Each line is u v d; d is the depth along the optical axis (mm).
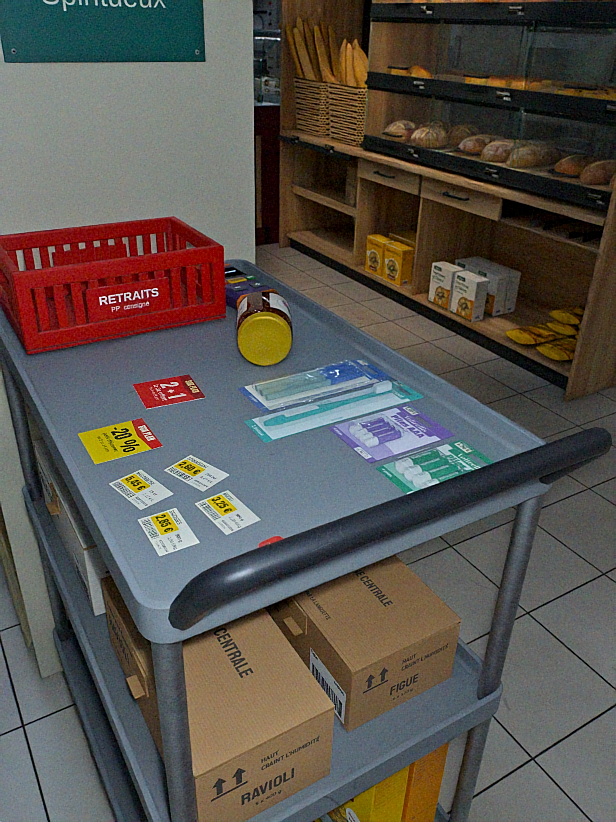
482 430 814
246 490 699
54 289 933
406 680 884
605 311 2697
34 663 1630
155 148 1190
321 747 781
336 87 3786
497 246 3721
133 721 873
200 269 1114
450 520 664
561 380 2929
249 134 1266
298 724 738
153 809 751
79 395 865
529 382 2984
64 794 1359
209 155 1244
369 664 824
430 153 3265
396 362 940
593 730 1512
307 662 928
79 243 1194
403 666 866
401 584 942
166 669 565
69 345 976
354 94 3666
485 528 2110
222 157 1258
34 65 1046
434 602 914
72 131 1112
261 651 821
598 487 2313
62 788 1369
